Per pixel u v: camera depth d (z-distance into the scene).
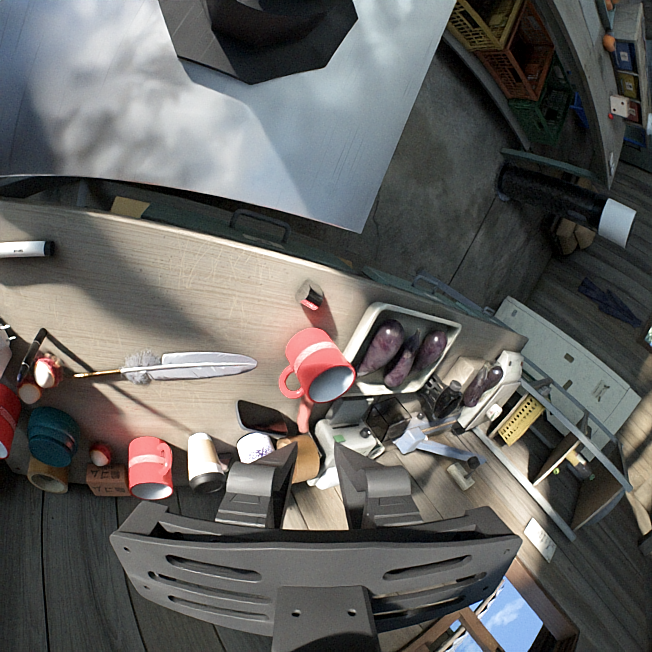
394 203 1.295
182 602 0.059
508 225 1.849
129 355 0.312
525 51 0.712
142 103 0.166
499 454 1.155
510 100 0.945
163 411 0.389
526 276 2.495
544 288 2.656
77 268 0.223
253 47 0.172
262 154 0.254
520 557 0.634
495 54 0.674
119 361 0.308
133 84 0.149
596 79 0.397
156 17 0.110
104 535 0.326
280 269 0.354
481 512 0.085
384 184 1.208
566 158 1.760
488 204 1.611
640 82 0.320
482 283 2.107
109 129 0.164
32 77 0.075
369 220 1.291
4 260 0.159
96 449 0.339
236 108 0.213
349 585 0.060
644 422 1.453
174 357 0.346
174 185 0.230
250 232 0.439
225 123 0.218
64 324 0.242
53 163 0.147
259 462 0.125
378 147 0.303
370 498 0.099
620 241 0.920
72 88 0.113
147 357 0.323
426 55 0.241
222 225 0.404
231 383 0.425
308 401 0.497
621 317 1.821
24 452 0.270
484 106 1.143
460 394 0.669
